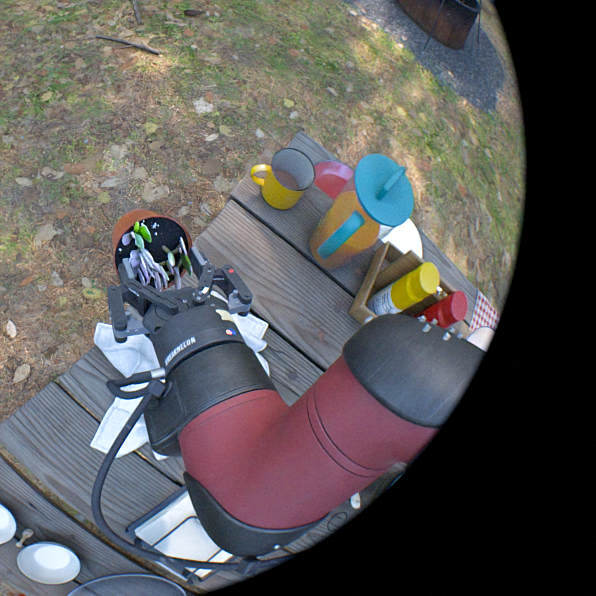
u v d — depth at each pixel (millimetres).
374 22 2109
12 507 661
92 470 482
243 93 1809
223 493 167
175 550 364
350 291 587
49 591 502
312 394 159
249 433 192
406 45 1980
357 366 137
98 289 1388
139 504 441
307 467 129
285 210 686
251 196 709
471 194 1360
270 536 126
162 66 1933
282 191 642
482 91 1736
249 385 234
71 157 1692
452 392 82
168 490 450
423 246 883
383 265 592
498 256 1137
